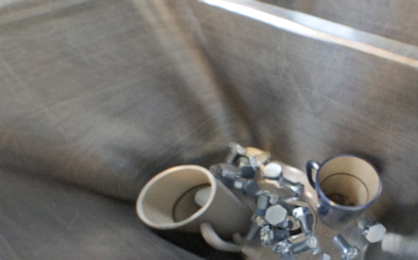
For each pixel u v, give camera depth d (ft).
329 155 0.618
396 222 0.570
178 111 0.596
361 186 0.615
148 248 0.344
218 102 0.671
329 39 0.325
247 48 0.439
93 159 0.470
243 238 0.706
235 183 0.754
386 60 0.301
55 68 0.366
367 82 0.347
